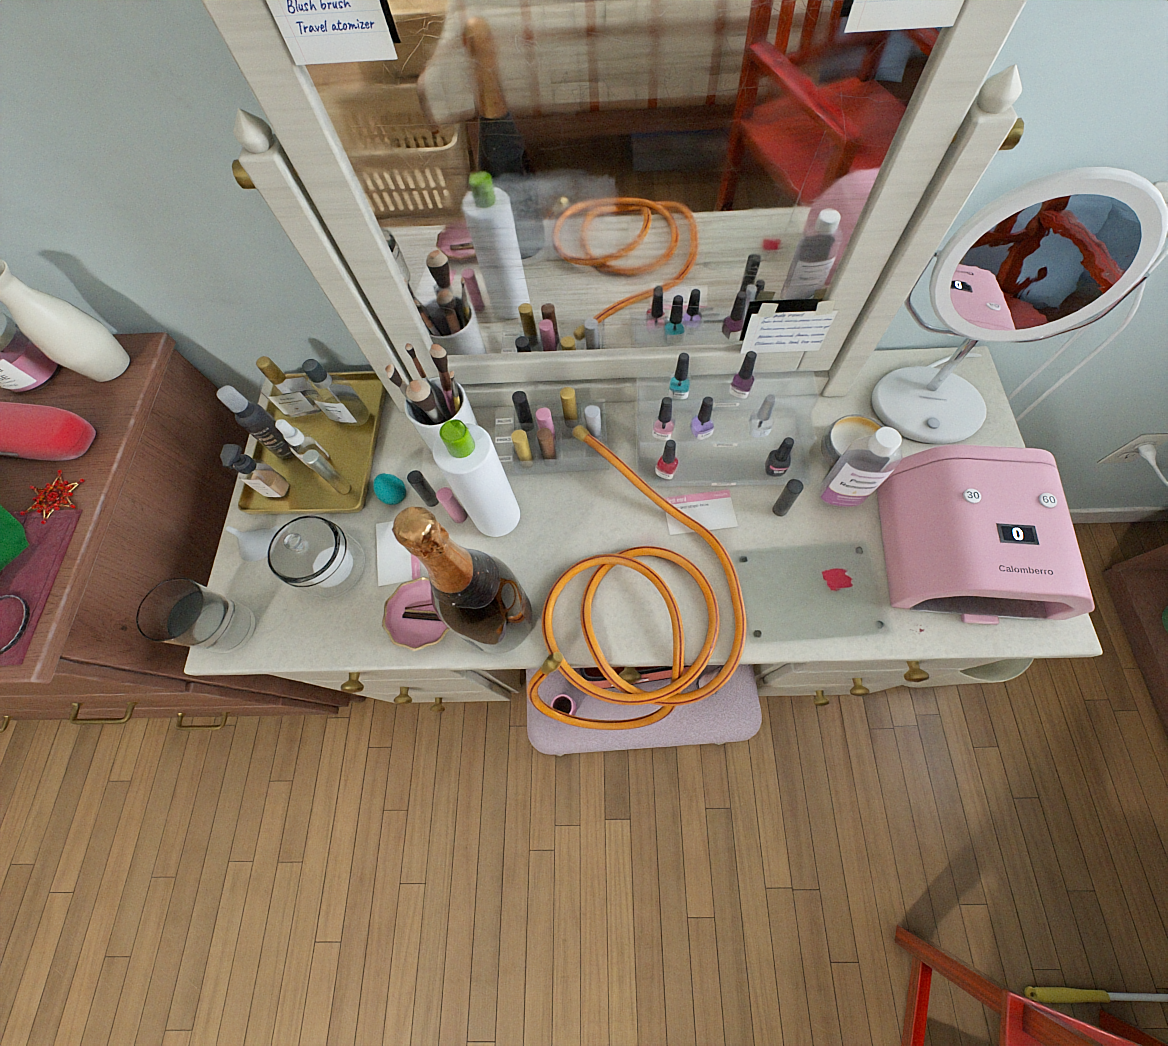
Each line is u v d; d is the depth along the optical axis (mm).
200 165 576
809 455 767
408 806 1297
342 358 856
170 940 1211
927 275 722
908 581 638
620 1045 1107
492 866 1240
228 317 774
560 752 930
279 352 842
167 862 1271
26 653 599
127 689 781
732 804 1268
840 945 1156
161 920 1226
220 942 1205
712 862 1225
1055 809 1237
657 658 665
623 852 1240
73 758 1372
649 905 1198
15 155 564
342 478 749
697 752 1315
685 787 1287
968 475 635
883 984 1127
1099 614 1403
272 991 1166
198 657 690
